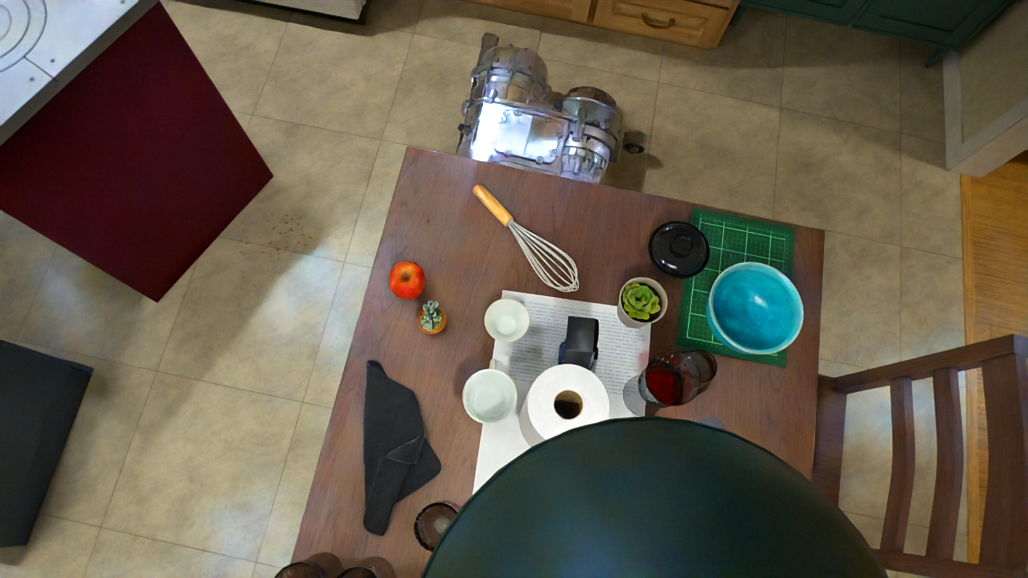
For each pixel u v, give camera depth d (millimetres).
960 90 2271
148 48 1387
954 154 2230
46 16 1264
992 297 2121
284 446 1852
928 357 1246
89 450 1817
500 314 1213
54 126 1298
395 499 1109
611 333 1231
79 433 1829
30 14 1262
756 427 1191
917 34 2231
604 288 1258
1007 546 978
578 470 413
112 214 1582
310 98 2205
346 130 2175
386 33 2303
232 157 1862
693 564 330
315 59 2254
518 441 1160
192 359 1912
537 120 1925
